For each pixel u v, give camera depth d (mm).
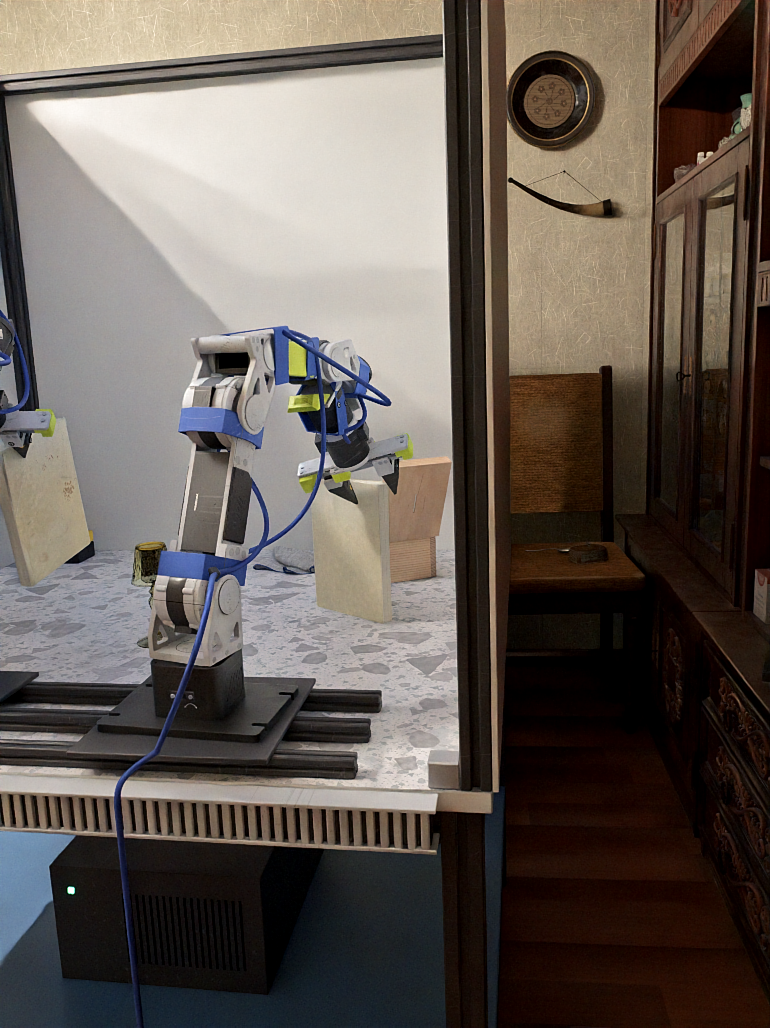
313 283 1679
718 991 1509
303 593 1476
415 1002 1197
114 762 877
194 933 1218
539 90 2665
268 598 1455
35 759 891
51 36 2797
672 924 1683
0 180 1710
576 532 2930
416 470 1426
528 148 2714
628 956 1602
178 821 830
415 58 1566
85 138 1692
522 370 2846
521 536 2953
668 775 2247
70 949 1256
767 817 1409
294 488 1765
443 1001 1197
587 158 2702
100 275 1740
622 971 1565
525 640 3022
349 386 1168
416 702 1014
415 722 961
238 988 1225
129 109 1668
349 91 1601
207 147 1660
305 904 1416
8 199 1710
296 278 1682
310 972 1262
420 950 1299
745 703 1554
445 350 1666
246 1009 1196
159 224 1702
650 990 1517
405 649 1190
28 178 1724
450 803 816
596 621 2982
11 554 1763
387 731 942
